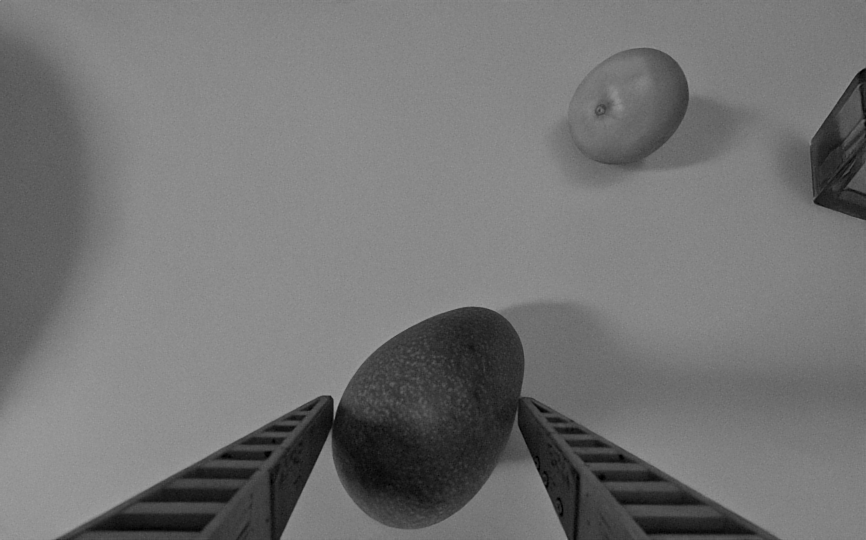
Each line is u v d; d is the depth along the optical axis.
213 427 0.170
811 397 0.200
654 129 0.189
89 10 0.246
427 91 0.248
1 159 0.205
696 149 0.252
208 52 0.243
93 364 0.174
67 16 0.243
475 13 0.278
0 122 0.212
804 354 0.208
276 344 0.185
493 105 0.249
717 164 0.250
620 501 0.078
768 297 0.219
